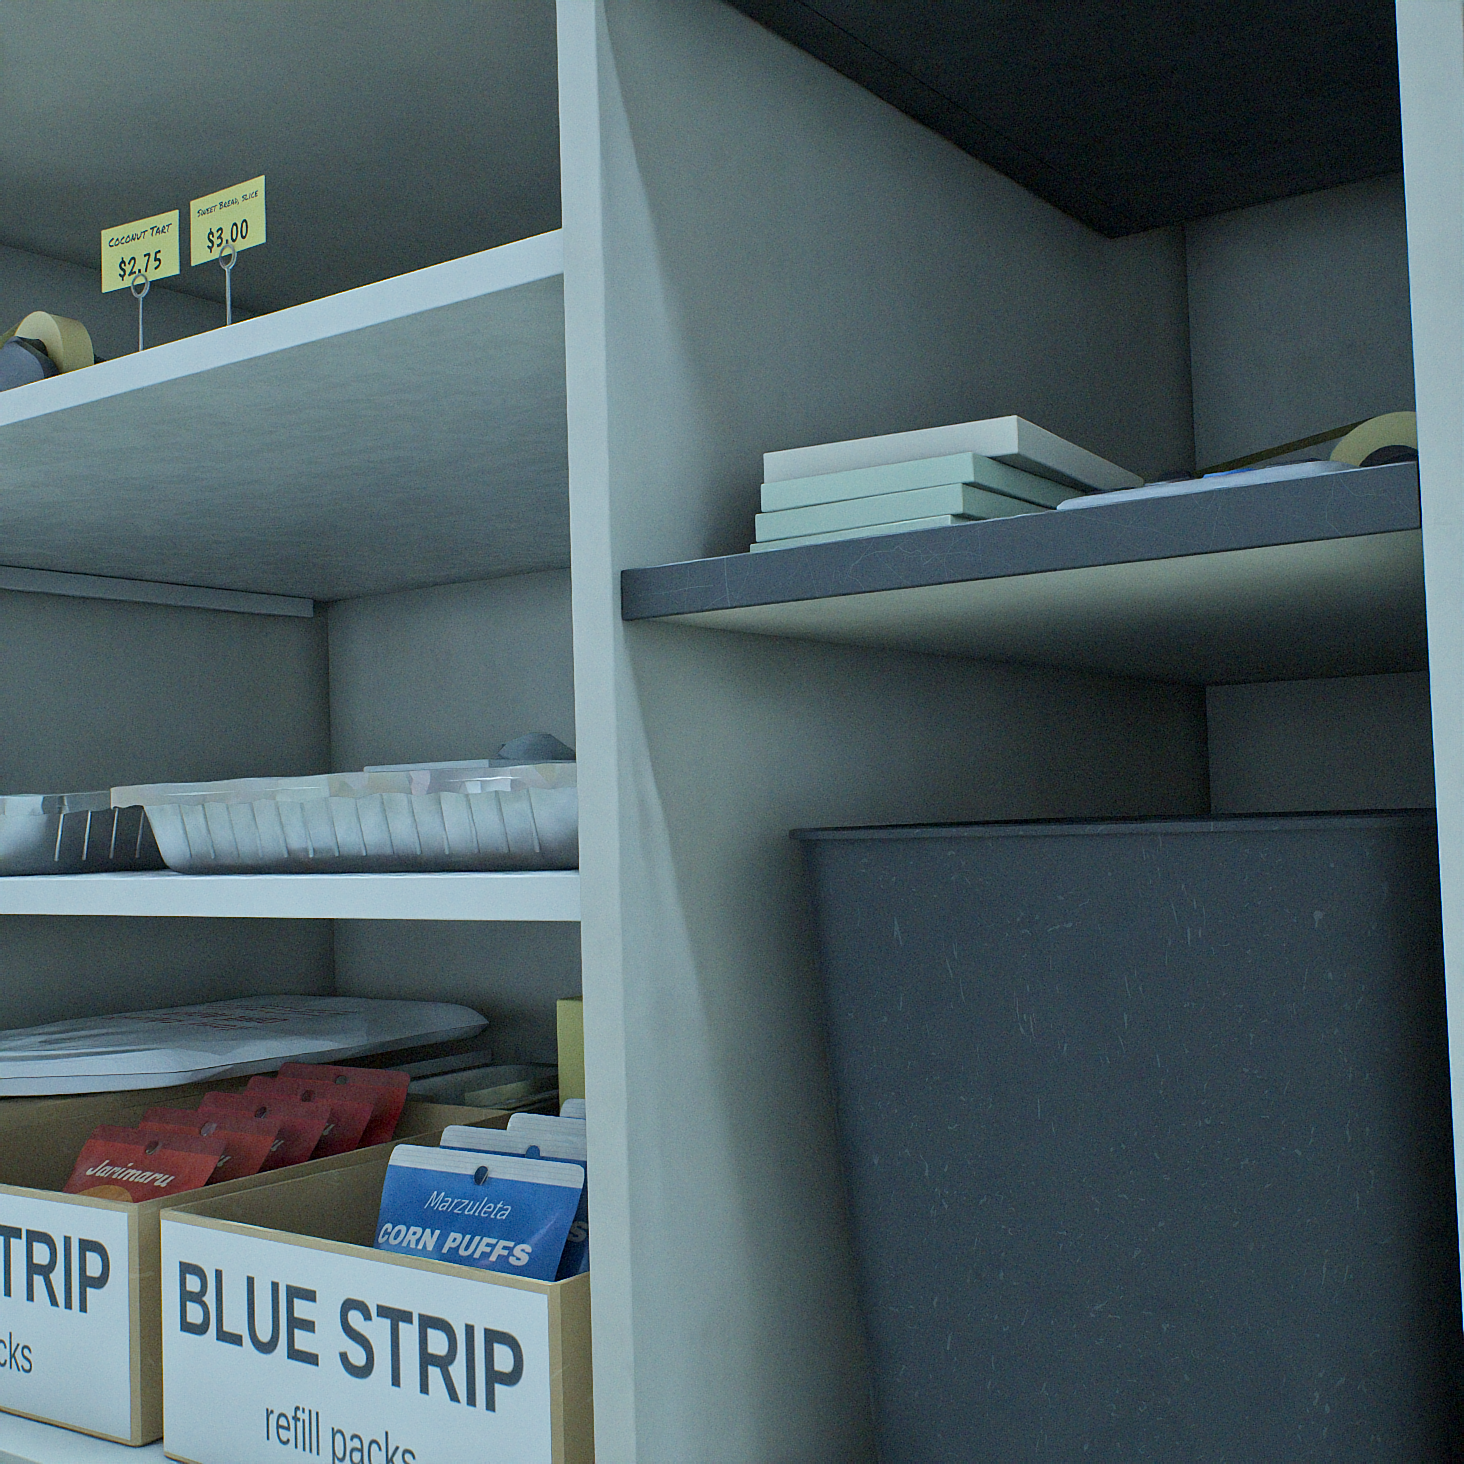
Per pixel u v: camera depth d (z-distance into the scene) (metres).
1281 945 0.567
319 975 1.630
